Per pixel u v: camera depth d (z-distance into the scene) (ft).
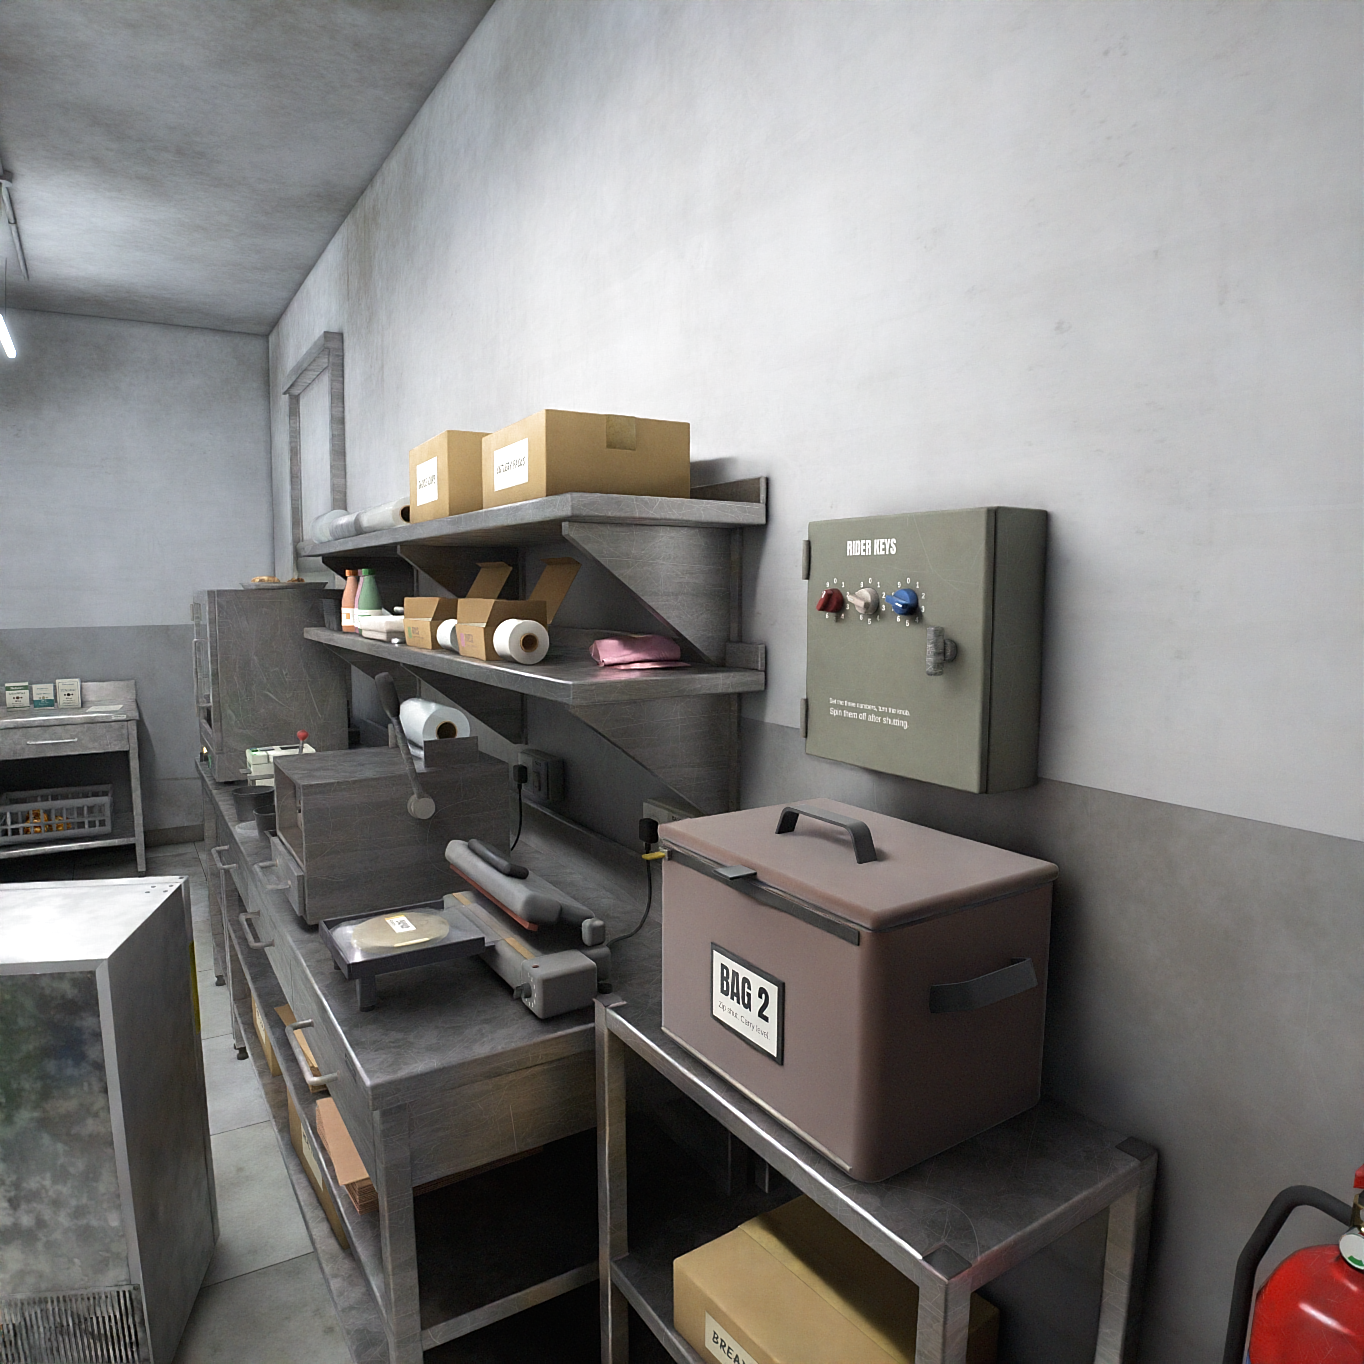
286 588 9.624
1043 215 3.124
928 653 3.134
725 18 4.585
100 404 15.586
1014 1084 3.090
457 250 8.064
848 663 3.617
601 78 5.711
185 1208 5.771
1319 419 2.435
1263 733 2.613
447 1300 4.096
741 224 4.576
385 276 10.052
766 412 4.494
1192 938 2.818
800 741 4.406
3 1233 4.772
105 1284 4.919
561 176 6.254
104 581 15.868
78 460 15.484
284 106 8.688
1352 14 2.268
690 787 4.748
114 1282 4.930
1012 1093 3.089
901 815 3.867
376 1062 3.803
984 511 3.022
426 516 5.905
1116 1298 2.930
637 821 5.803
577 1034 4.134
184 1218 5.738
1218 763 2.730
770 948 3.082
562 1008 4.193
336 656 9.576
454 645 5.695
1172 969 2.878
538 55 6.481
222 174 10.136
